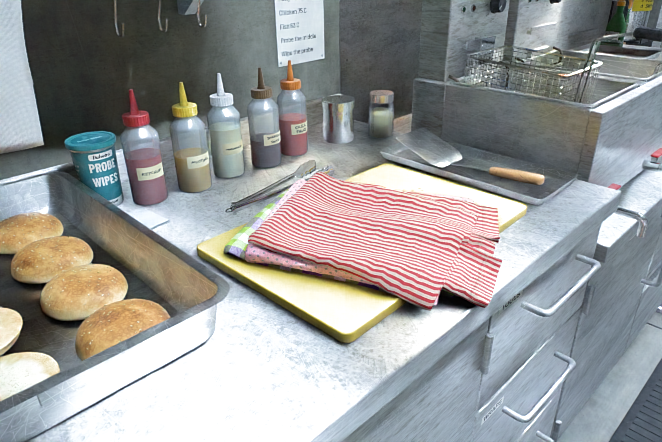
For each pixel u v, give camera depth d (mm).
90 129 970
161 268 682
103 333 564
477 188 971
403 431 663
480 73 1253
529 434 1108
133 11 958
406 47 1526
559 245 800
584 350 1222
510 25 1346
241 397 525
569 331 1075
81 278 654
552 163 1055
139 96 1015
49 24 870
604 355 1404
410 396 645
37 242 740
